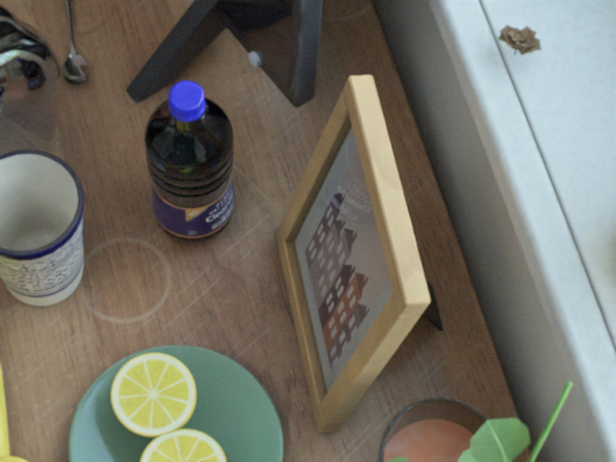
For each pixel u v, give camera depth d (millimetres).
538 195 932
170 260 1102
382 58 1190
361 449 1041
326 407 1018
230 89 1171
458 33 987
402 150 1152
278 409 1052
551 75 974
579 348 886
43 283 1036
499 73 973
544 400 1060
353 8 1211
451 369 1070
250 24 1085
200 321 1081
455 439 989
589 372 879
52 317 1078
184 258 1103
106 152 1142
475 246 1156
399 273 873
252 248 1109
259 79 1176
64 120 1154
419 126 1247
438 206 1130
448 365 1072
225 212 1085
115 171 1134
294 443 1041
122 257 1102
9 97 1013
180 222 1074
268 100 1168
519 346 1095
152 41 1190
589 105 964
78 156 1139
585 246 917
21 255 979
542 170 941
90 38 1189
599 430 866
